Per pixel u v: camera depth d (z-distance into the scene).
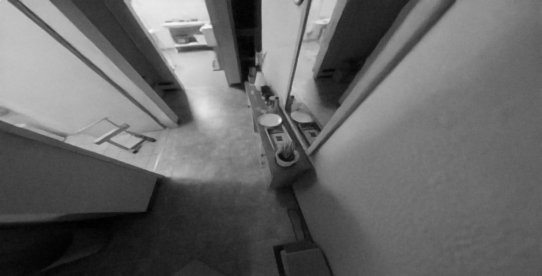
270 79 1.199
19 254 0.790
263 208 1.144
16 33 0.825
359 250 0.465
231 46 2.100
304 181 0.867
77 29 0.862
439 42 0.195
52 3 0.755
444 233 0.232
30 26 0.809
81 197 0.718
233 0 3.953
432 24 0.198
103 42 1.027
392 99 0.270
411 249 0.292
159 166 1.464
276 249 0.933
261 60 1.040
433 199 0.238
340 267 0.624
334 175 0.523
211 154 1.558
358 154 0.384
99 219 1.119
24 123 1.562
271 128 0.876
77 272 0.902
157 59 2.123
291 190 1.234
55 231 0.858
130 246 0.990
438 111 0.210
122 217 1.126
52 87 1.138
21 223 0.759
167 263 0.920
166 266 0.910
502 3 0.146
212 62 3.833
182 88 2.644
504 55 0.150
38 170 0.594
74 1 1.488
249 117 2.021
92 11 1.573
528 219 0.156
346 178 0.456
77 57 0.984
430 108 0.218
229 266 0.902
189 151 1.598
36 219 0.703
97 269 0.909
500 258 0.180
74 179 0.705
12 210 0.513
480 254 0.197
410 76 0.235
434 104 0.213
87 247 0.885
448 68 0.191
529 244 0.158
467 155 0.190
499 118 0.161
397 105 0.263
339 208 0.534
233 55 2.223
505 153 0.162
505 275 0.179
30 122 1.560
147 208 1.108
